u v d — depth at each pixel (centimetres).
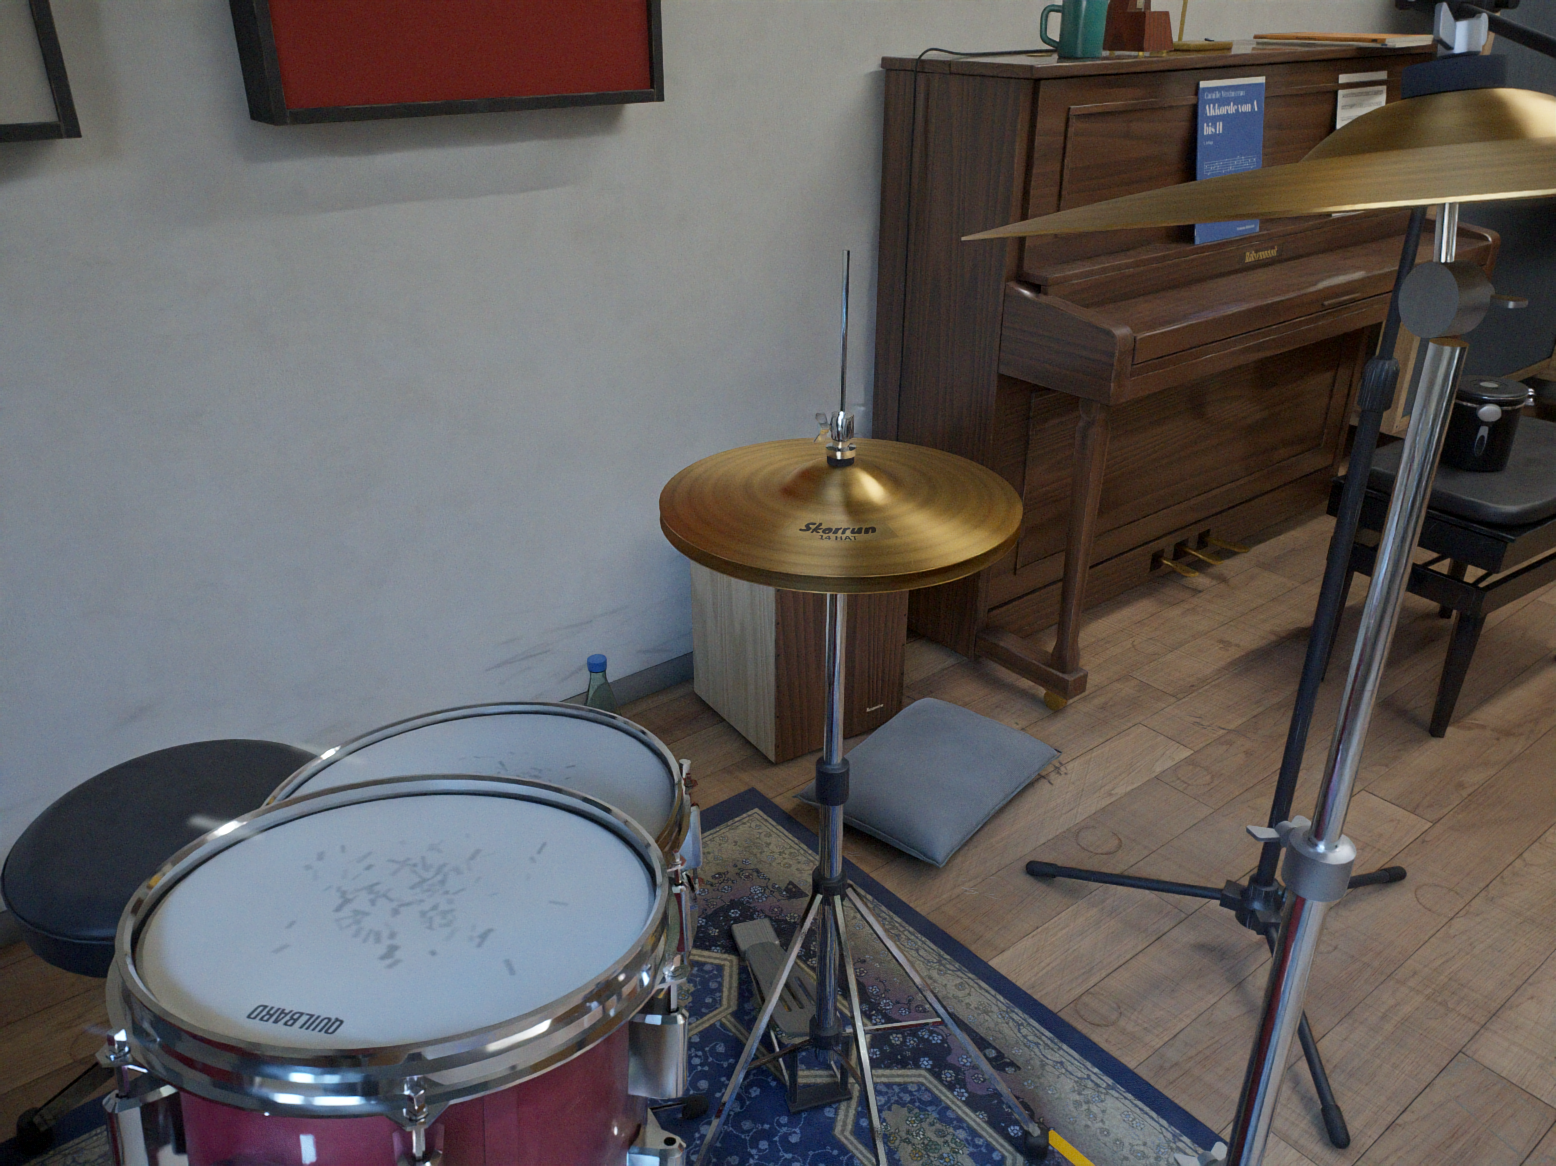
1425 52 281.3
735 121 216.2
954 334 235.1
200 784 134.1
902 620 230.5
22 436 163.0
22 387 161.0
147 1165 54.9
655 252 215.2
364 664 207.5
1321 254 274.1
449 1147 53.9
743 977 178.9
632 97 191.0
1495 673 259.3
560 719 121.7
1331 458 332.0
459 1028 53.9
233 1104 50.7
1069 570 230.6
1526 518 215.1
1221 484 299.0
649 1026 60.9
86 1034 169.8
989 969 180.4
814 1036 149.7
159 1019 53.3
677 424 231.7
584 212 203.7
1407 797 219.6
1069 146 217.1
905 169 233.1
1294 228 264.3
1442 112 47.3
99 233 160.4
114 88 155.8
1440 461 231.6
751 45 212.8
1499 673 259.3
